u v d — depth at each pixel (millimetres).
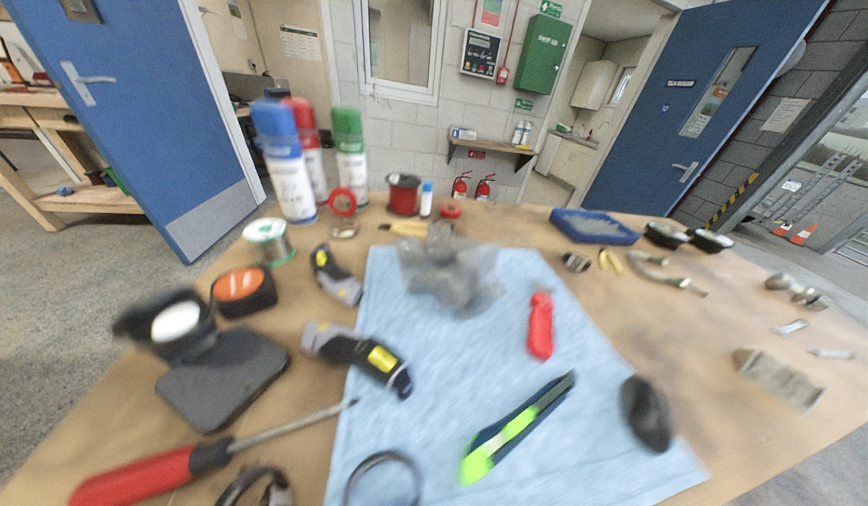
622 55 3679
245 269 302
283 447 192
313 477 180
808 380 297
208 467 164
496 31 1614
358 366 236
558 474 203
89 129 904
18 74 1199
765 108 2133
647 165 1991
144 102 1108
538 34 1557
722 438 252
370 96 1789
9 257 1224
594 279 481
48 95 1048
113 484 139
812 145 1944
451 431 218
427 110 1873
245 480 163
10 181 1227
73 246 1381
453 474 193
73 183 1971
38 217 1378
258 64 3257
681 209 2907
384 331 295
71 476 152
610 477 206
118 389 200
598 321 380
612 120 2342
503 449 203
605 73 3803
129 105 1040
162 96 1197
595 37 3852
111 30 937
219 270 337
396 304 335
